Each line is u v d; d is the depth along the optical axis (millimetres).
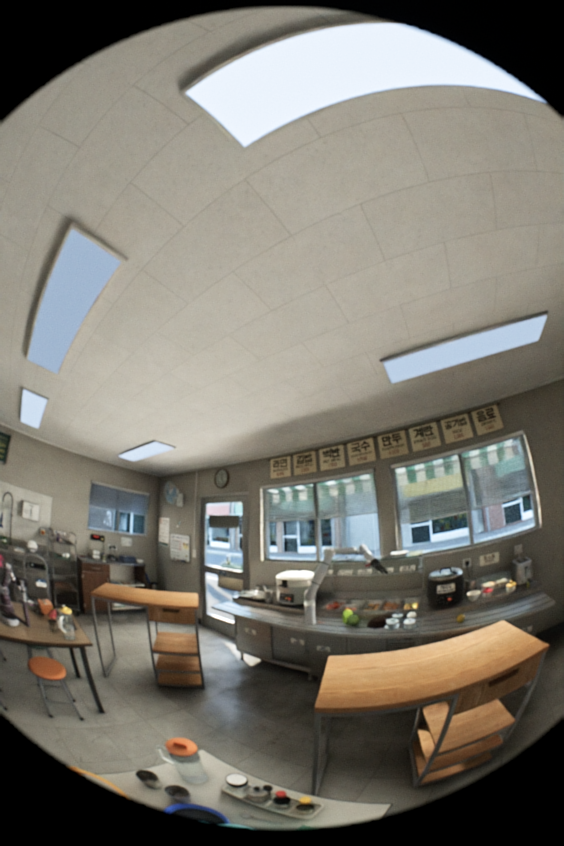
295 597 2103
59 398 1825
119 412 2170
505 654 431
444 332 1308
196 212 698
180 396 1959
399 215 705
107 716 529
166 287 1010
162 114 300
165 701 1025
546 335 1142
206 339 1377
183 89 221
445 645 755
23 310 855
